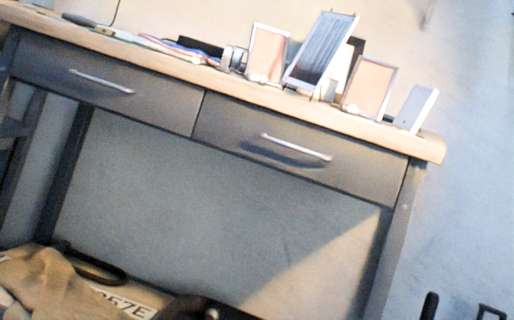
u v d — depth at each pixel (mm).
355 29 2109
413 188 1515
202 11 2197
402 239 1508
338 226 2062
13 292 1742
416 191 1513
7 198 2201
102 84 1614
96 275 1975
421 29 2071
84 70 1659
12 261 1940
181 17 2206
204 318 1859
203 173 2146
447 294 1993
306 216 2080
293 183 2096
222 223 2121
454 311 1986
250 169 2122
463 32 2055
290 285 2069
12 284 1773
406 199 1515
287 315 2062
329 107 1624
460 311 1983
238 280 2096
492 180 2002
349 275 2043
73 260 2083
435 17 2073
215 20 2187
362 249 2044
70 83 1661
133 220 2169
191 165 2155
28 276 1872
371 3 2109
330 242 2061
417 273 2012
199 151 2155
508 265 1973
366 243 2044
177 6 2212
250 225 2106
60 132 2237
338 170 1535
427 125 2046
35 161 2242
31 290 1783
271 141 1533
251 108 1582
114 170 2195
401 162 1514
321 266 2059
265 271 2085
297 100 1551
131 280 2066
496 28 2040
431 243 2013
